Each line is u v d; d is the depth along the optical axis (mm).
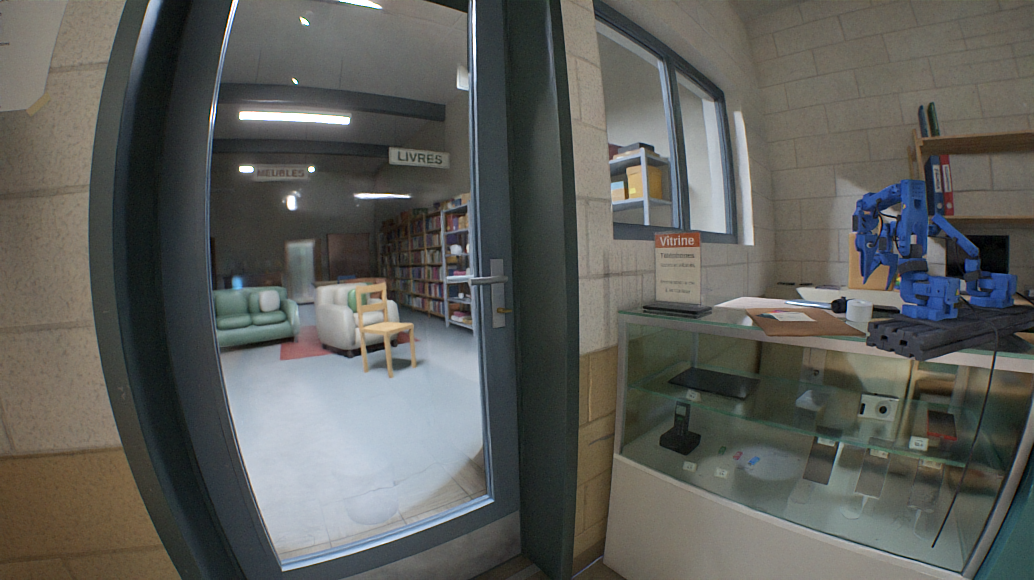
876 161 1410
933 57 942
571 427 900
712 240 1587
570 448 904
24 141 216
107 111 300
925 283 372
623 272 1011
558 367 903
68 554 236
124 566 298
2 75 168
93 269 314
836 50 1441
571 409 895
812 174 1774
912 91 1115
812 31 1532
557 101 821
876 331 397
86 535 265
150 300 472
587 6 894
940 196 966
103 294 326
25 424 227
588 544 1013
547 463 968
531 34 869
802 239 1888
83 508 273
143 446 356
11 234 220
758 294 1838
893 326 370
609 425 1011
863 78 1350
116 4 267
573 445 911
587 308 921
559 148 833
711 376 955
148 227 469
